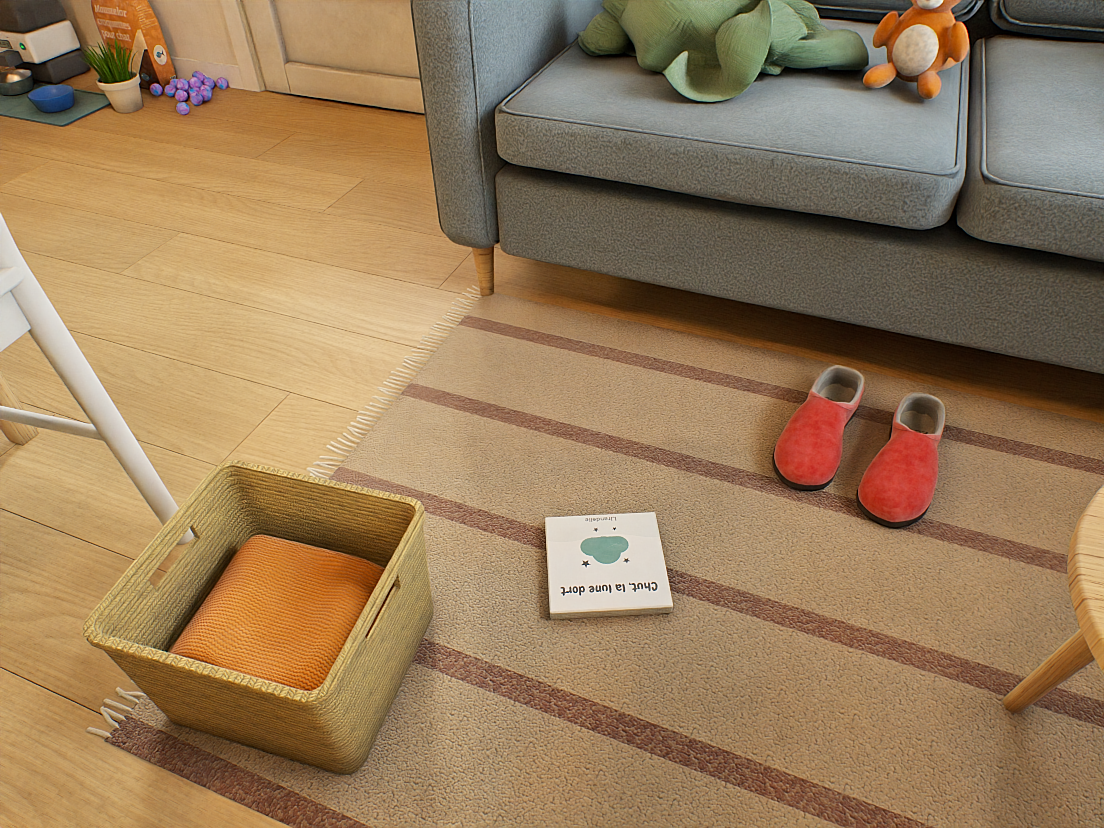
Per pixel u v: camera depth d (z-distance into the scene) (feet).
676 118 3.718
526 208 4.336
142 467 3.300
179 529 2.867
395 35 7.039
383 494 2.931
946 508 3.678
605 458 3.961
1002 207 3.297
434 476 3.886
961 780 2.749
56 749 2.910
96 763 2.868
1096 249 3.261
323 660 2.698
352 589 2.904
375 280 5.277
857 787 2.738
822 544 3.532
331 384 4.466
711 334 4.758
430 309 5.009
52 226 5.918
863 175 3.429
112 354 4.713
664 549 3.529
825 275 3.911
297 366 4.595
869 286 3.859
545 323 4.843
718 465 3.909
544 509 3.715
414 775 2.797
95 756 2.887
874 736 2.871
